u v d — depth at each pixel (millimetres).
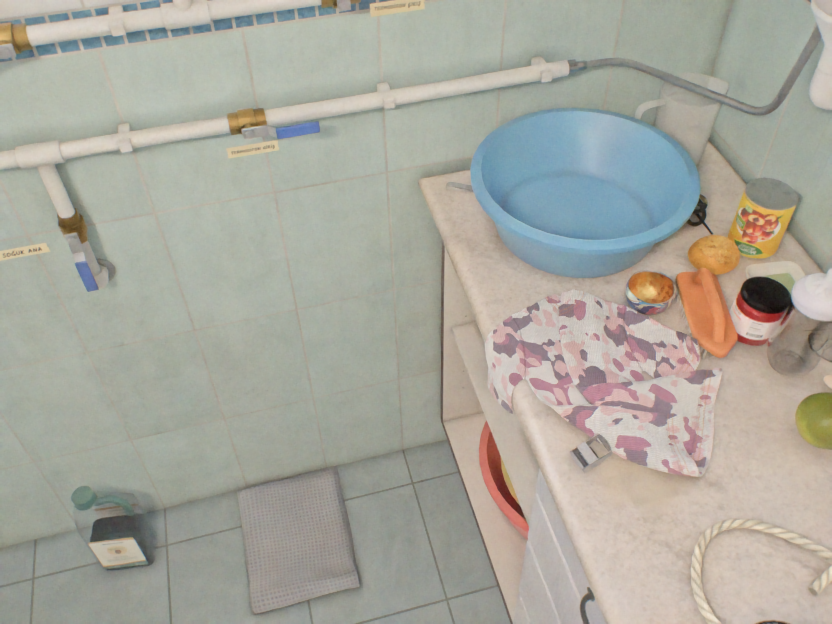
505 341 1163
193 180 1330
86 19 1068
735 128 1416
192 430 1799
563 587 1152
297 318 1628
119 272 1428
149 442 1790
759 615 899
